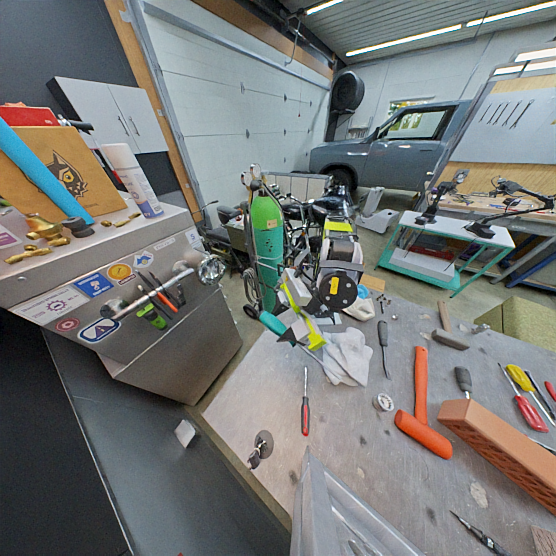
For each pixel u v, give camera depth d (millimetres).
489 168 1852
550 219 1517
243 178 796
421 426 445
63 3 1180
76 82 1169
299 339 306
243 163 2969
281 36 2755
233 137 2616
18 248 420
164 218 543
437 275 1938
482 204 1776
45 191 437
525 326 1162
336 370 549
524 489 388
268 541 629
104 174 558
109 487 349
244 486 877
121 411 602
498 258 1490
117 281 493
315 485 285
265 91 2819
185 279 696
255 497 868
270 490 404
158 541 336
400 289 2048
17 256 368
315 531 193
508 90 1534
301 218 1821
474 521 362
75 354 685
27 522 229
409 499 387
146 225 506
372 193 2979
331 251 330
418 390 524
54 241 410
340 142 3979
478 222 1581
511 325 1225
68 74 1292
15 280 342
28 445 304
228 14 2014
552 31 3398
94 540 266
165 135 1912
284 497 396
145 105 1502
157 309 636
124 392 734
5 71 1099
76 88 1177
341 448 453
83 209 494
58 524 250
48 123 457
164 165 2039
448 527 358
